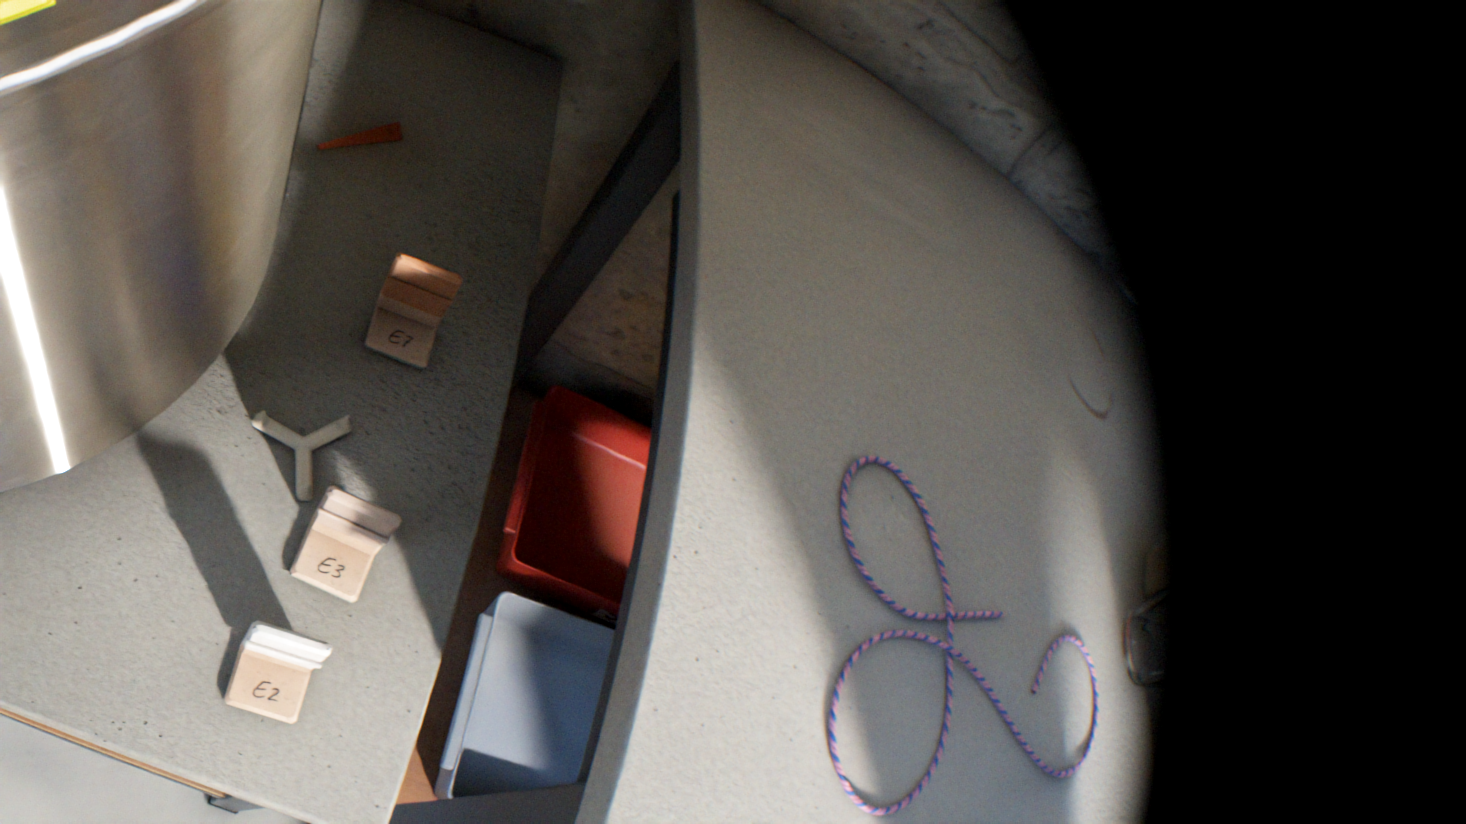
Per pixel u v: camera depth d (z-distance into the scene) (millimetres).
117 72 247
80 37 223
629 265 808
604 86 623
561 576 1005
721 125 427
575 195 761
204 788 971
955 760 335
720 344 392
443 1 620
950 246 408
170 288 392
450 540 528
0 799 1191
